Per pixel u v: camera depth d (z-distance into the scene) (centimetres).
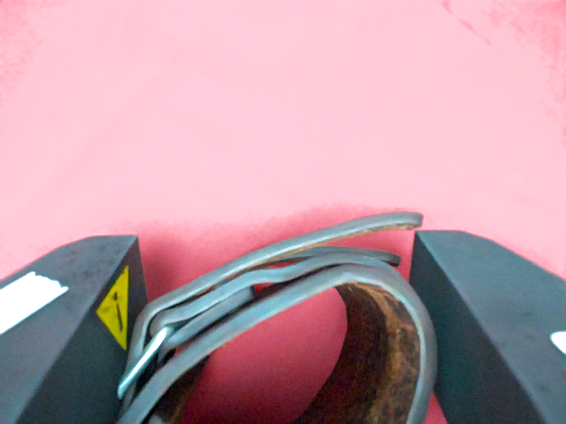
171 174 14.3
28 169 14.1
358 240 14.4
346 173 14.7
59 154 14.2
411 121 15.1
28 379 5.4
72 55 14.7
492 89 15.4
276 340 13.8
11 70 14.5
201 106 14.7
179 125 14.6
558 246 14.8
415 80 15.3
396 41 15.5
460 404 7.2
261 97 14.9
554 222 14.9
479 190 14.9
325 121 14.9
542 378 5.4
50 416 5.6
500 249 8.6
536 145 15.2
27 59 14.6
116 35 14.9
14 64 14.6
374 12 15.6
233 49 15.1
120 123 14.5
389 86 15.2
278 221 14.3
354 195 14.6
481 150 15.1
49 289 7.3
